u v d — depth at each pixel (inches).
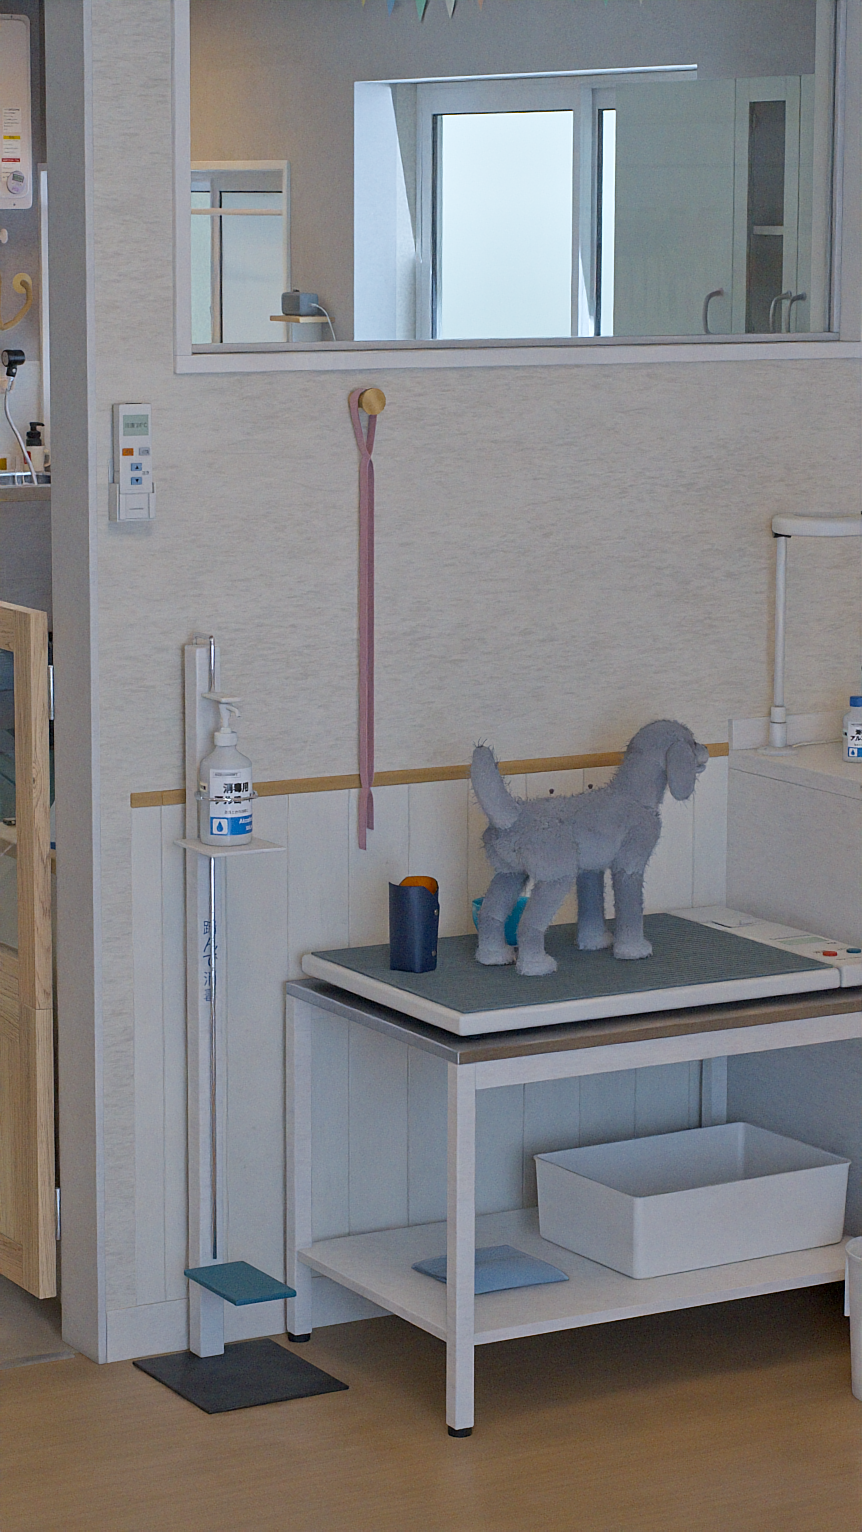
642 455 224.15
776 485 229.48
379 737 217.60
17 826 214.75
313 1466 196.79
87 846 209.39
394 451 215.40
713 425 226.47
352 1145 220.53
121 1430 202.38
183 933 212.74
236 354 209.65
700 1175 225.63
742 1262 214.69
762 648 230.69
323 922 217.35
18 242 455.26
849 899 220.15
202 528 209.79
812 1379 211.59
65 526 208.71
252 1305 218.40
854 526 210.12
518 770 222.64
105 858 209.62
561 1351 216.51
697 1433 202.28
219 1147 212.87
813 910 223.52
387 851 218.89
